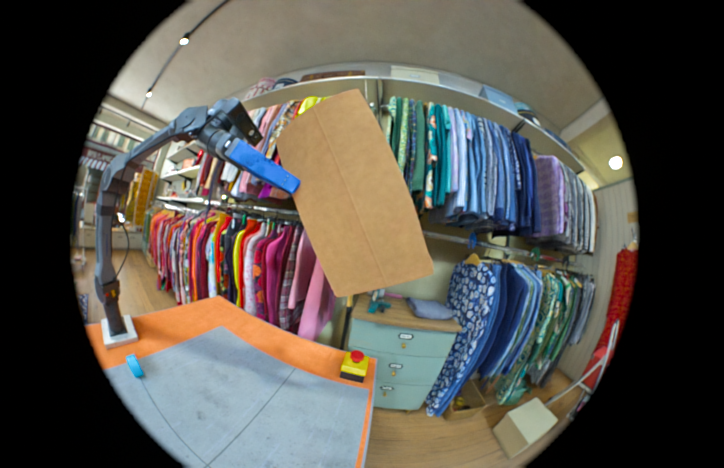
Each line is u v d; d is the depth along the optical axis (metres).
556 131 0.698
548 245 0.672
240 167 0.238
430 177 0.624
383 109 1.142
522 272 0.579
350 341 0.713
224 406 0.142
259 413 0.169
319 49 0.945
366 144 0.180
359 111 0.174
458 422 0.479
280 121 0.713
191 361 0.200
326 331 1.163
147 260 1.369
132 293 0.609
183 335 0.261
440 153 0.603
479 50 0.537
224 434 0.078
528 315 0.465
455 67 0.855
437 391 0.644
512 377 0.486
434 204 0.628
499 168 0.529
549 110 0.571
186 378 0.144
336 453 0.119
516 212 0.552
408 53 0.883
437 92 0.802
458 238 0.774
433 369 0.630
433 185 0.671
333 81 0.891
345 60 1.092
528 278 0.522
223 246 0.751
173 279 0.920
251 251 0.701
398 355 0.669
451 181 0.616
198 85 0.993
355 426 0.193
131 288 0.645
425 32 0.594
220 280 0.756
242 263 0.706
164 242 0.944
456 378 0.521
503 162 0.557
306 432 0.159
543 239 0.674
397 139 0.674
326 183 0.202
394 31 0.668
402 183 0.185
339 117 0.177
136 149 0.099
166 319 0.264
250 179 0.768
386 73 1.147
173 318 0.292
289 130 0.199
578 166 0.483
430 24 0.493
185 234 0.865
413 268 0.204
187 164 1.292
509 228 0.575
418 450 0.337
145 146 0.115
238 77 1.145
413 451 0.337
